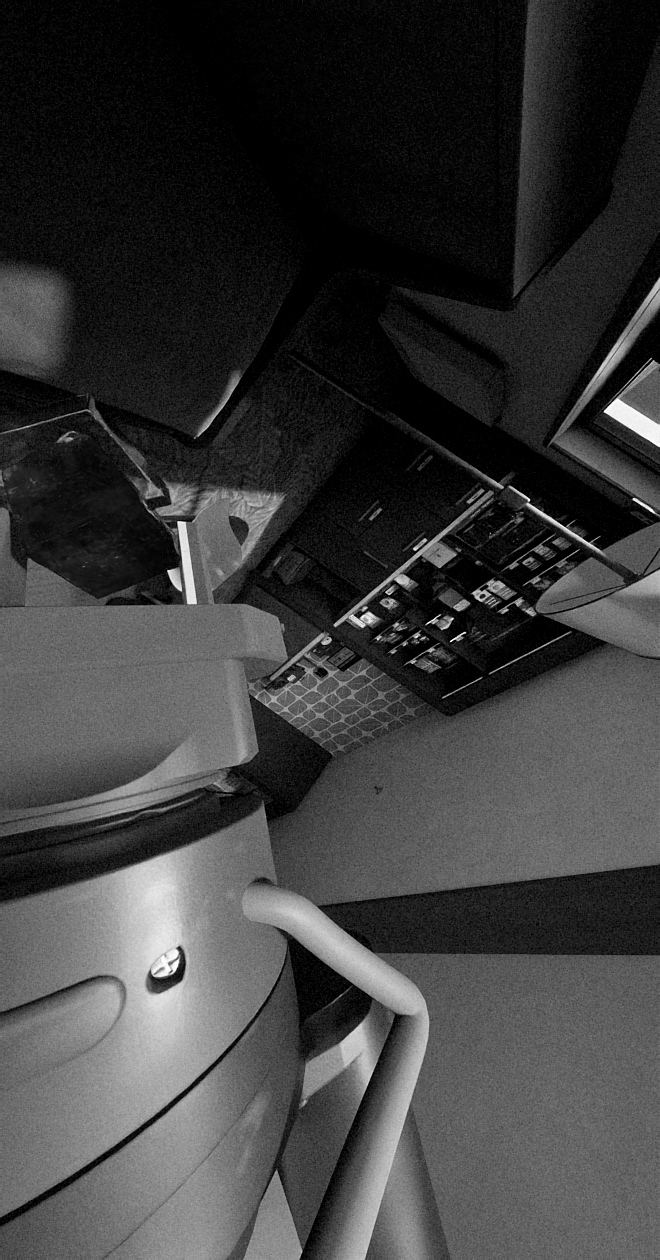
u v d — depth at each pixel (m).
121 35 0.250
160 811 0.085
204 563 0.137
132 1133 0.051
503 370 1.016
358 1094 0.080
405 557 2.349
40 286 0.327
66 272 0.326
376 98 0.271
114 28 0.246
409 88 0.258
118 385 0.445
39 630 0.092
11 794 0.074
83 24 0.239
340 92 0.279
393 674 2.775
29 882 0.064
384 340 1.532
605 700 1.821
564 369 0.841
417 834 1.931
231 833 0.081
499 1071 1.193
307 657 3.744
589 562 0.964
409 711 3.559
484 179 0.302
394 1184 0.075
